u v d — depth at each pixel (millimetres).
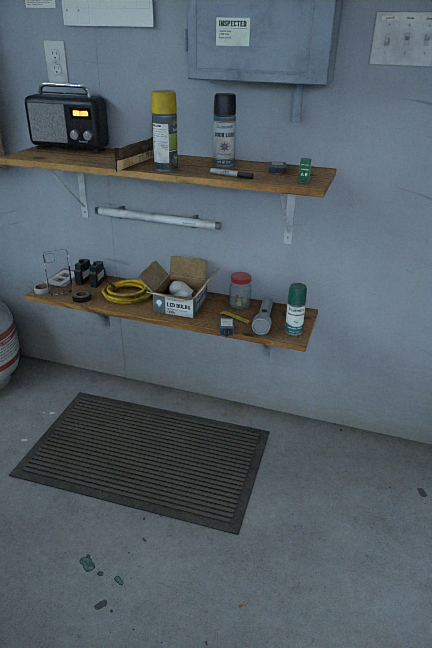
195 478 1634
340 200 1498
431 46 1251
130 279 1790
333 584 1339
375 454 1747
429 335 1606
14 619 1249
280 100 1422
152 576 1351
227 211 1625
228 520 1497
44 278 1994
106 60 1522
